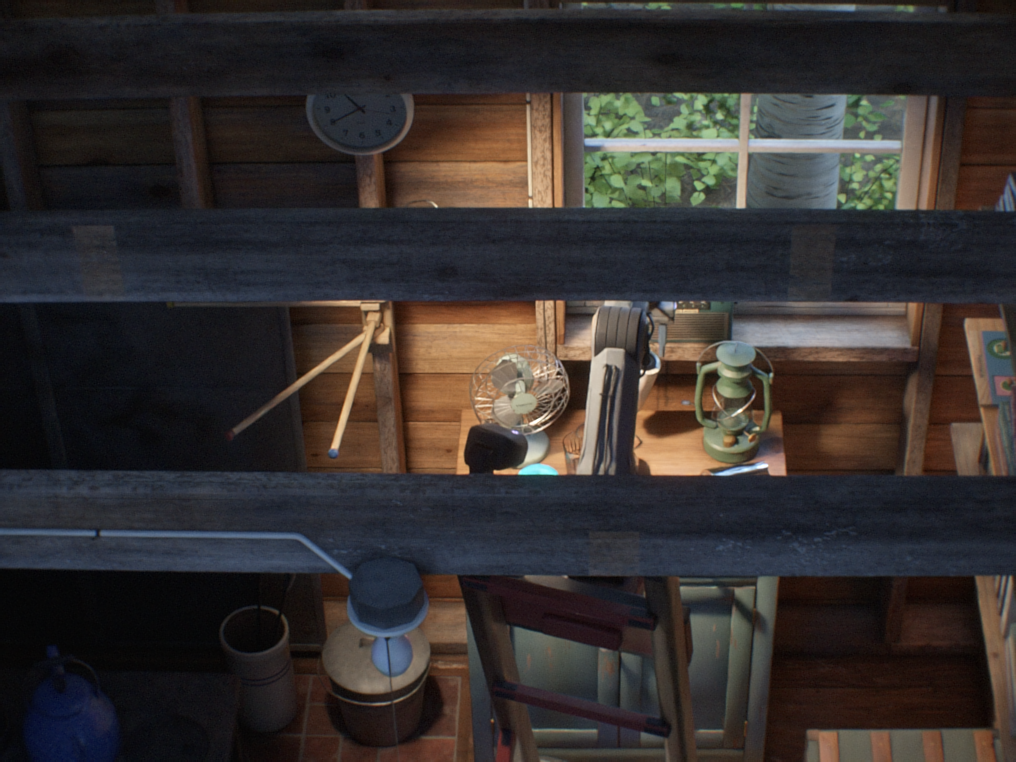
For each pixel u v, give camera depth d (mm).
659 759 5403
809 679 5667
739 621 5069
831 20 3832
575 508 2936
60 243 3440
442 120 4861
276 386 5147
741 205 4949
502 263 3439
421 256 3435
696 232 3387
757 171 6563
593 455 4250
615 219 3386
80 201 5034
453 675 5704
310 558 3015
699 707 5279
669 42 3870
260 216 3416
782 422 5405
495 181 4964
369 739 5504
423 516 2955
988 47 3848
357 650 5423
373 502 2941
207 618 5673
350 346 4942
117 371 5133
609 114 7121
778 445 5080
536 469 4989
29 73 3950
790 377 5310
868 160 7103
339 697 5341
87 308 5012
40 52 3920
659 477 2939
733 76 3911
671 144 4853
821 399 5352
